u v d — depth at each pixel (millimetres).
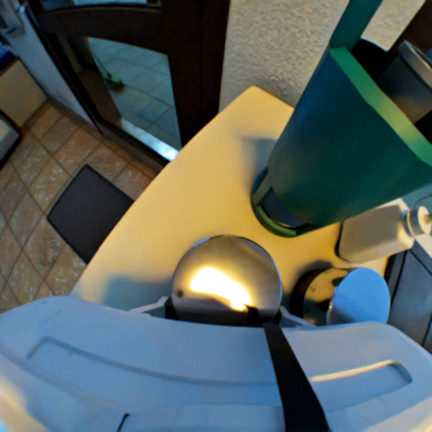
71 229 1021
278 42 182
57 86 837
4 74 679
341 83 51
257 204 176
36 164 1099
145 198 190
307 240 194
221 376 51
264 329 80
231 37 208
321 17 123
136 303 166
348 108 52
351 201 86
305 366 56
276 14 146
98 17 245
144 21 234
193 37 236
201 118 441
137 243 179
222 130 216
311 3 113
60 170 1106
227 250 117
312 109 72
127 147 1081
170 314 118
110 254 174
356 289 118
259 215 183
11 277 891
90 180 1103
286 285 182
